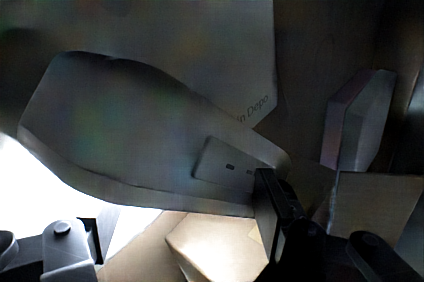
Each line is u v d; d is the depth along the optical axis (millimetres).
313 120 368
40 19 115
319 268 78
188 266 223
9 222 134
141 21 148
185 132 92
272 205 105
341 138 394
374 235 91
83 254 79
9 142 122
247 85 236
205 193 110
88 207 99
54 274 67
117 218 125
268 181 120
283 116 303
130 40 148
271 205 106
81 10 125
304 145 376
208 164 104
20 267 80
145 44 155
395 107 490
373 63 475
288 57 268
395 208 253
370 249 85
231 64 212
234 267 198
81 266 69
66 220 91
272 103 275
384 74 397
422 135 510
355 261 85
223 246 211
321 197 239
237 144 118
